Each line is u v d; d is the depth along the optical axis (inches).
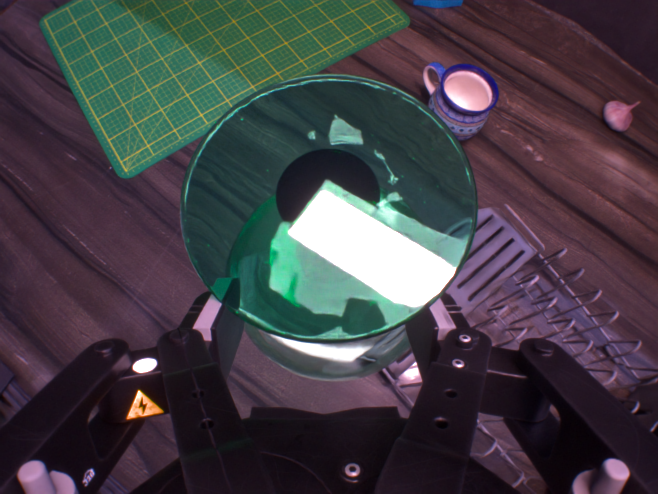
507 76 28.50
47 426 2.93
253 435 3.03
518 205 25.49
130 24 28.35
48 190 24.38
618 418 3.01
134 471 20.07
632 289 24.21
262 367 22.00
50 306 22.32
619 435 2.83
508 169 26.21
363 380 22.03
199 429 2.77
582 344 23.07
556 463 3.36
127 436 3.93
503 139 26.87
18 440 2.76
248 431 3.07
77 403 3.21
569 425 3.21
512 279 24.05
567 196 25.88
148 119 26.00
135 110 26.17
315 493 2.55
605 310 23.74
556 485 3.34
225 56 27.70
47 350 21.60
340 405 21.60
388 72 28.00
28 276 22.75
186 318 4.97
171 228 24.02
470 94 25.88
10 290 22.45
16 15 28.64
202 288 23.09
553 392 3.45
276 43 28.21
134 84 26.77
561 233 25.08
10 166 24.76
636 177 26.66
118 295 22.73
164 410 4.13
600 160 26.86
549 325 23.33
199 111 26.31
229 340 5.12
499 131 27.04
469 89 25.60
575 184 26.18
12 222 23.66
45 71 27.04
